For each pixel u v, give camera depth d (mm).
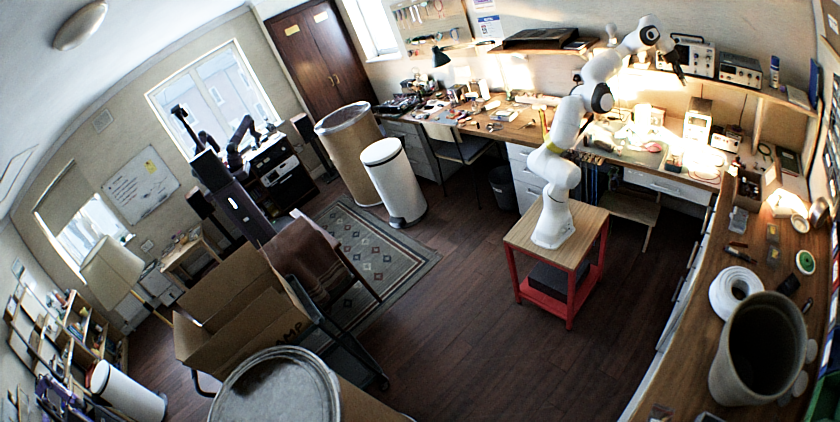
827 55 359
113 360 2323
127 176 2506
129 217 2613
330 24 3343
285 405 792
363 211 3099
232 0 2292
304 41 3225
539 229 1331
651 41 973
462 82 2743
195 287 1151
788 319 331
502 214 2438
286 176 3370
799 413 196
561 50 1530
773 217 651
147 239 2820
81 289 2256
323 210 3377
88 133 2068
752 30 823
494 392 1429
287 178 3353
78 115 1856
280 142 3208
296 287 1411
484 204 2600
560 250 1283
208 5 1977
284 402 801
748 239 661
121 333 2594
